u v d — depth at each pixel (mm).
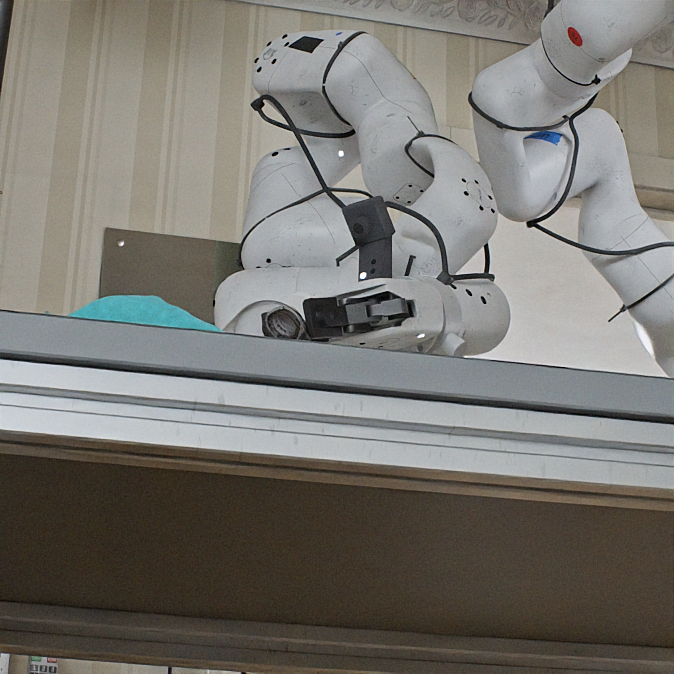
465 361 987
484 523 1246
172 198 3255
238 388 962
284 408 964
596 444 1002
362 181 3364
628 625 1592
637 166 3513
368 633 1635
